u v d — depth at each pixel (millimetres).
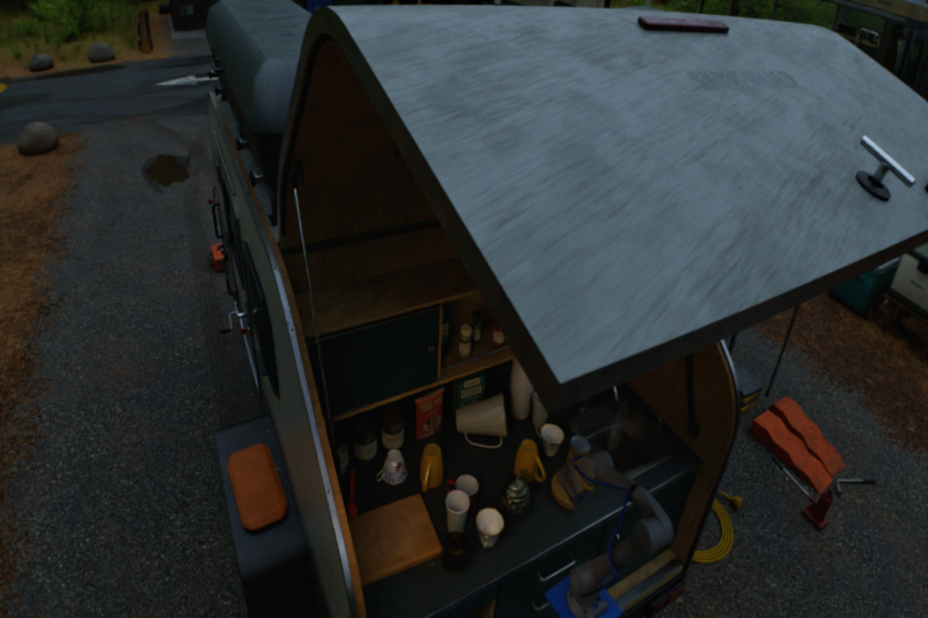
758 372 4153
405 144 622
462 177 571
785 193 704
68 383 3474
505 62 770
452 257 1938
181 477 3006
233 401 3501
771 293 555
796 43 1198
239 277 2620
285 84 1500
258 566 1881
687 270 549
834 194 740
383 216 1700
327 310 1633
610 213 585
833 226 679
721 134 773
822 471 3343
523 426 2169
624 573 2175
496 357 1974
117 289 4352
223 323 4120
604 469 1378
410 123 617
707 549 2909
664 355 494
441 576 1655
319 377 1602
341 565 1287
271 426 2348
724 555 2868
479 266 511
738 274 564
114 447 3113
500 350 1945
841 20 12925
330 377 1622
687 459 2096
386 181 1598
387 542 1703
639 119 744
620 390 2381
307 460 1523
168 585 2513
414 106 643
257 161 1699
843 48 1296
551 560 1809
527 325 456
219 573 2595
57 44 10284
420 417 2028
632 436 2329
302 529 1975
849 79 1130
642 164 666
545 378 441
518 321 464
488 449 2062
